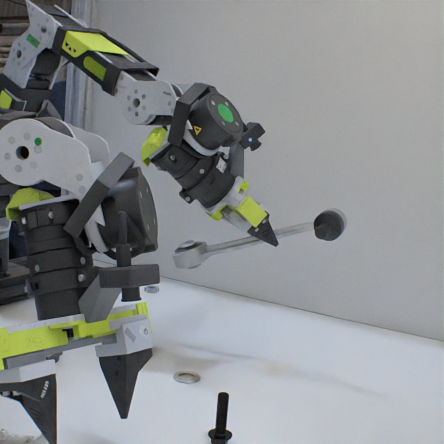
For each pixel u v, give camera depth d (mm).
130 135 1333
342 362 946
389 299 1101
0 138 547
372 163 1092
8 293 1054
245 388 836
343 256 1135
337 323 1120
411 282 1079
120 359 608
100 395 781
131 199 554
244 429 727
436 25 1014
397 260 1087
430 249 1058
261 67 1174
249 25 1177
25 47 949
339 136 1116
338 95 1109
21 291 1079
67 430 689
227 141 796
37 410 527
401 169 1069
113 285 529
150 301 1163
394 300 1097
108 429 700
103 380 824
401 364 950
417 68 1037
